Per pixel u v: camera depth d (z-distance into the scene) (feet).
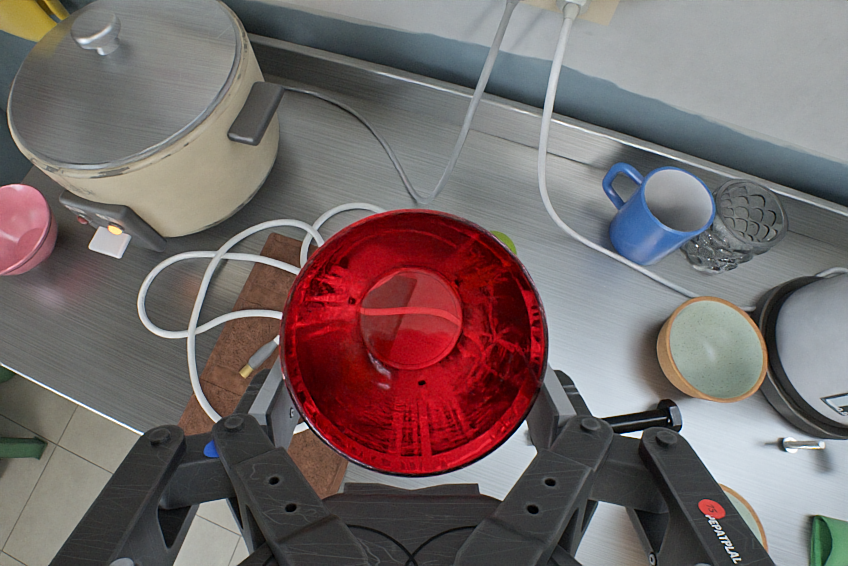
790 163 1.606
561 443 0.371
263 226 1.756
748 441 1.461
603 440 0.373
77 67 1.262
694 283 1.676
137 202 1.379
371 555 0.277
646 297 1.658
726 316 1.508
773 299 1.581
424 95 1.847
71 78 1.252
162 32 1.315
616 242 1.692
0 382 4.135
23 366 1.578
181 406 1.528
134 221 1.427
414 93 1.857
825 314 1.313
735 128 1.570
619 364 1.569
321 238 1.700
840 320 1.257
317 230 1.771
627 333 1.609
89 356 1.593
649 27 1.362
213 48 1.343
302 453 1.460
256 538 0.335
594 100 1.710
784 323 1.465
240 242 1.756
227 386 1.540
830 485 1.400
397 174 1.861
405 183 1.822
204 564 3.607
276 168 1.879
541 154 1.304
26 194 1.684
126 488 0.320
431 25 1.665
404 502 0.319
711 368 1.533
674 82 1.503
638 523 0.366
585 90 1.683
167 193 1.382
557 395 0.443
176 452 0.362
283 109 1.993
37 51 1.365
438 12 1.602
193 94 1.281
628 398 1.525
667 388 1.534
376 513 0.309
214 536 3.689
